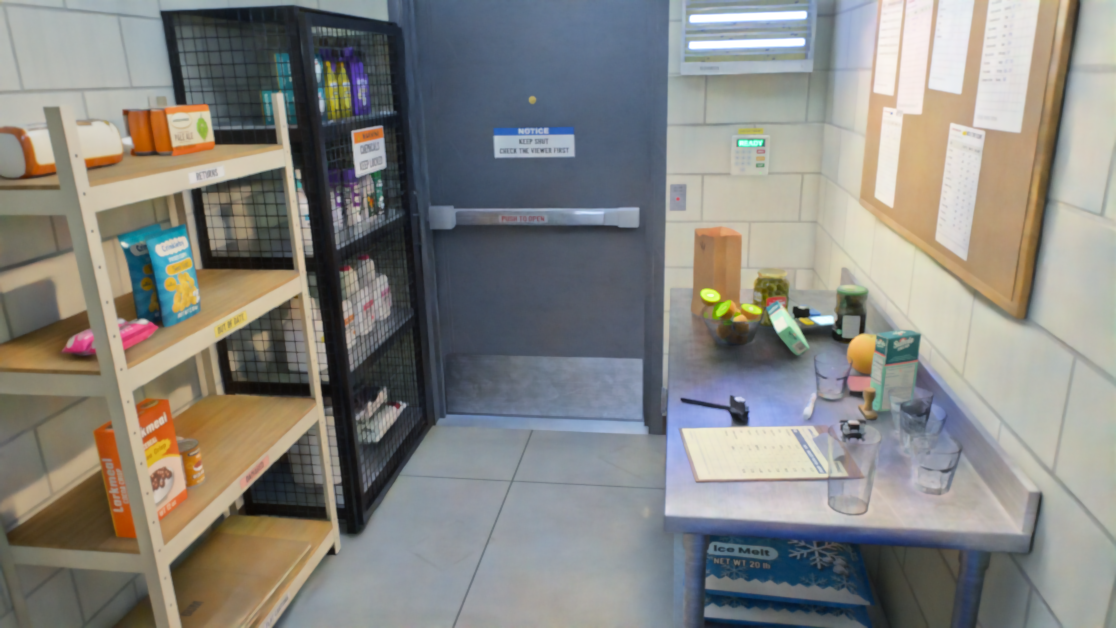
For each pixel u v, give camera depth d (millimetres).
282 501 2926
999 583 1399
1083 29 1149
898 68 2025
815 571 2017
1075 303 1156
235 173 2102
